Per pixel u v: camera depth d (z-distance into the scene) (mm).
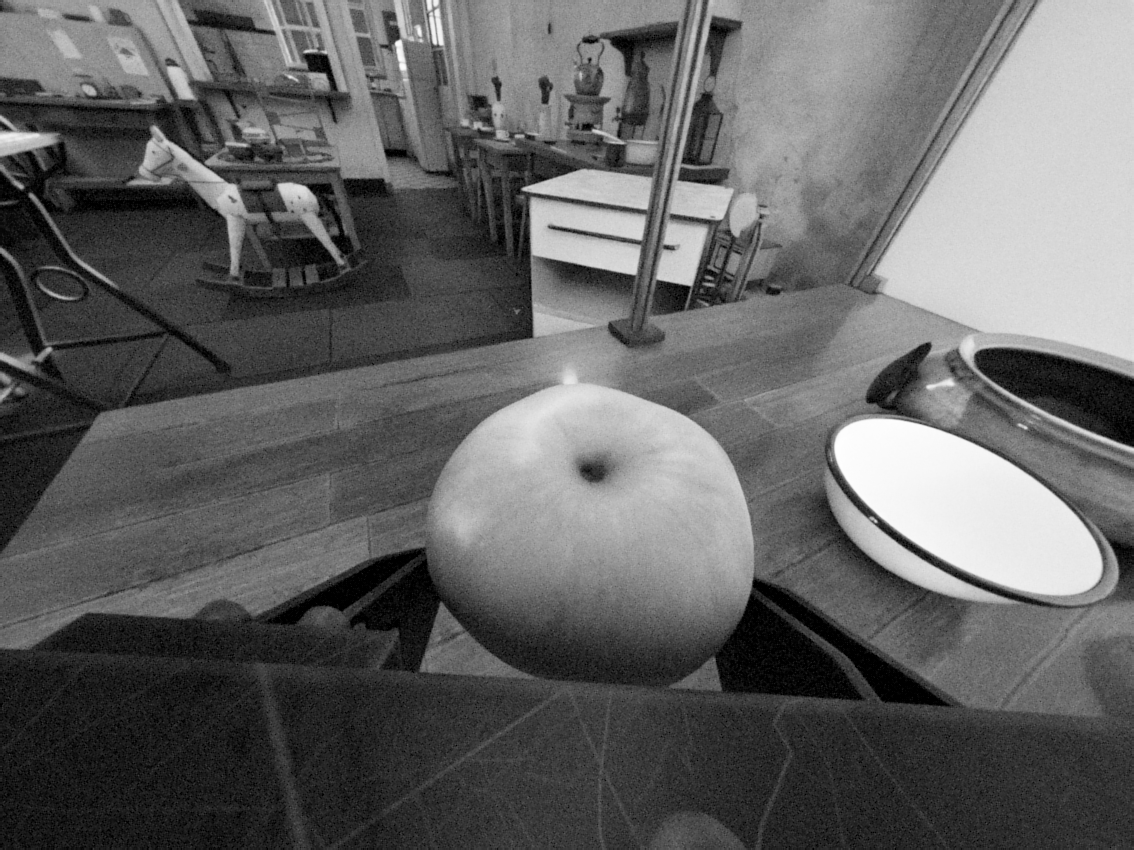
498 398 386
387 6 6019
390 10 6059
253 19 5536
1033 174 507
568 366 440
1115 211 459
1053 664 225
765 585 79
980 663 223
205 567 237
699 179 1686
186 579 231
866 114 1193
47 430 1064
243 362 1731
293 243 2989
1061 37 462
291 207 2088
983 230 561
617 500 61
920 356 350
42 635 204
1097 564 215
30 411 1410
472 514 58
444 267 2807
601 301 1043
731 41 1518
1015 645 232
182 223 3182
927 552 209
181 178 3468
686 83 328
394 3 5681
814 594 248
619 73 2144
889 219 641
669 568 54
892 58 1106
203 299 2172
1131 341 472
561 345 476
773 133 1465
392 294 2389
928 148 572
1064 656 229
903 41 1076
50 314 1939
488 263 2932
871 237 665
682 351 484
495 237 3357
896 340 549
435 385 396
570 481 65
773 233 1570
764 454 347
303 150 2333
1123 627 245
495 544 55
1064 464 262
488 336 2067
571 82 2591
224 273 2272
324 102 3835
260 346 1840
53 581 225
